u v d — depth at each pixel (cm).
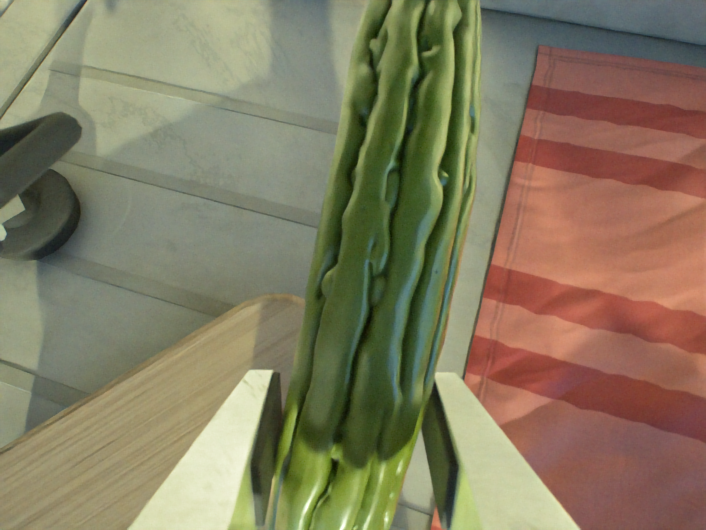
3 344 22.2
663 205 23.0
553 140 24.8
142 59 28.9
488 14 28.8
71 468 16.3
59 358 21.8
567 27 28.0
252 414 10.7
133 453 16.4
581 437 19.2
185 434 16.5
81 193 25.3
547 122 25.3
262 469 10.0
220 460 9.3
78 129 9.6
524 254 22.4
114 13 30.6
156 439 16.5
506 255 22.4
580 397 19.8
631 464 18.7
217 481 8.8
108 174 25.7
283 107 26.8
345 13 29.5
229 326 18.0
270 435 11.0
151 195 25.0
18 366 21.8
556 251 22.3
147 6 30.7
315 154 25.4
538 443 19.2
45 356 21.9
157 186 25.2
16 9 31.3
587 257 22.1
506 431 19.4
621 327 20.8
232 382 17.1
